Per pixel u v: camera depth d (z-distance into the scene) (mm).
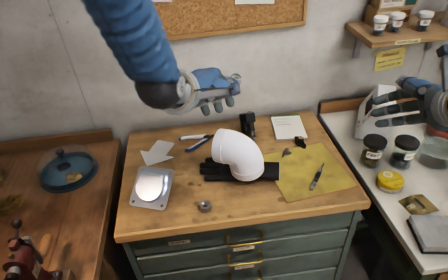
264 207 905
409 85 807
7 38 994
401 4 975
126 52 441
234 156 905
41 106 1146
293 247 1029
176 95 542
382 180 935
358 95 1261
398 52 1161
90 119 1199
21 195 1046
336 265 1147
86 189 1044
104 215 955
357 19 1074
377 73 1209
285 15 1029
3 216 983
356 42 1118
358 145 1107
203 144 1144
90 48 1040
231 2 987
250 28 1037
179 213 912
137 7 395
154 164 1082
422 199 903
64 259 850
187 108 620
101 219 944
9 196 1033
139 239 884
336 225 981
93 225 929
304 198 918
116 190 1221
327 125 1208
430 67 1217
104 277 1034
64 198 1021
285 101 1242
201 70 749
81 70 1081
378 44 936
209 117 1250
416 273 834
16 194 1052
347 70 1188
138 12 404
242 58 1116
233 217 887
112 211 1135
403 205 896
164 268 1025
